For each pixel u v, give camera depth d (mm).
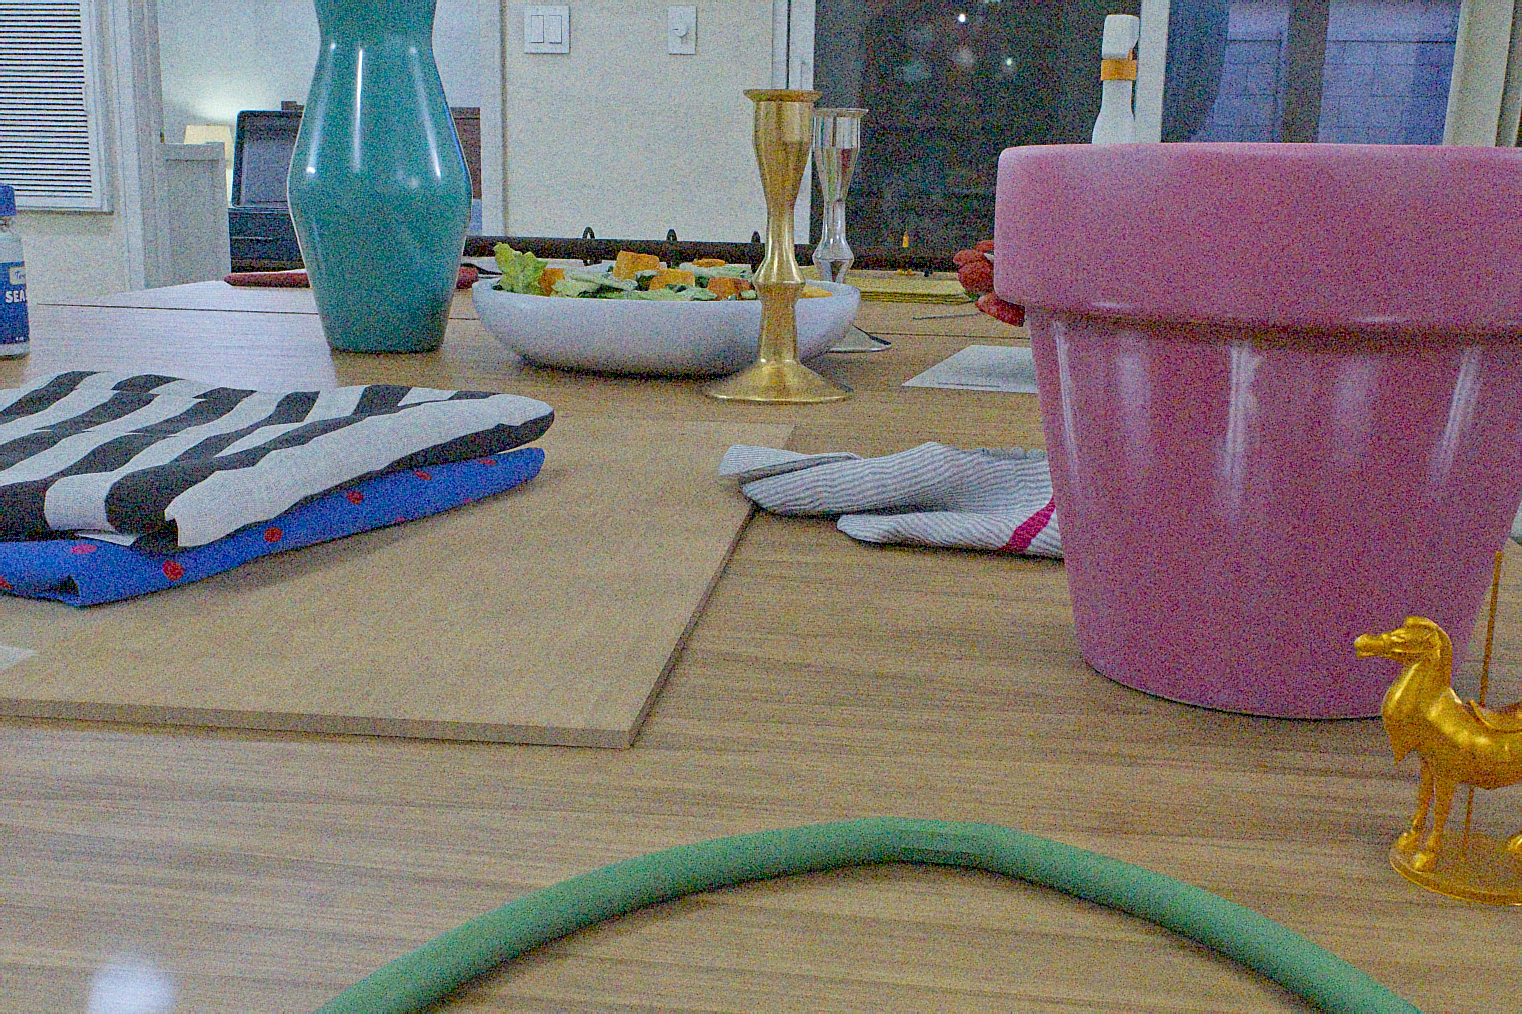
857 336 1105
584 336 903
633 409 819
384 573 466
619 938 258
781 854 278
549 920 252
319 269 1013
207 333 1130
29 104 4301
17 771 323
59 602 429
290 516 478
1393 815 314
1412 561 350
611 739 341
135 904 266
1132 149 336
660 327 893
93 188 4292
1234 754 345
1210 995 244
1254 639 360
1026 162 366
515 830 299
